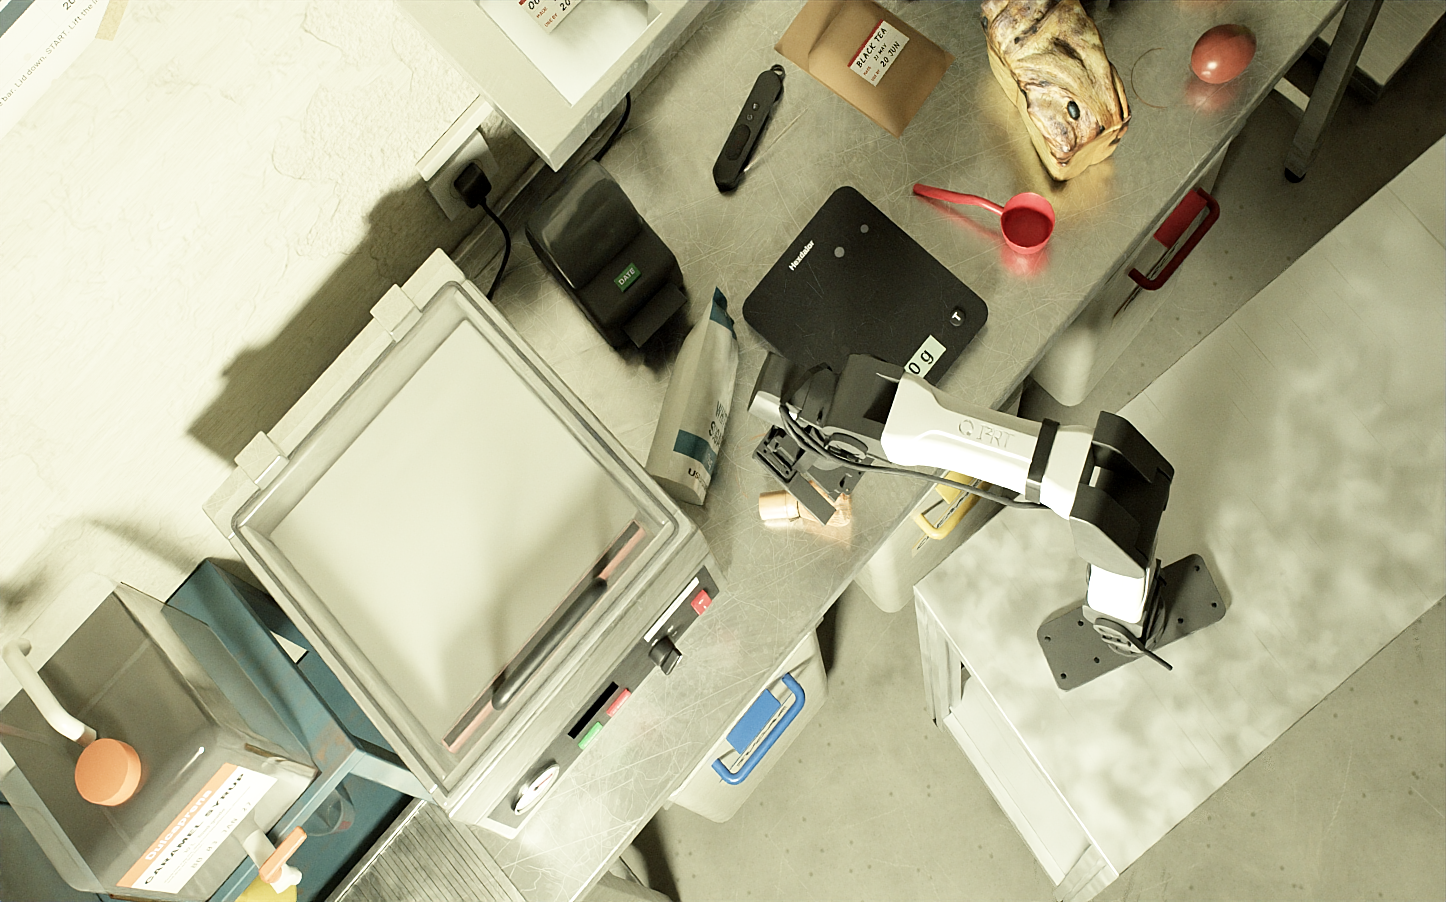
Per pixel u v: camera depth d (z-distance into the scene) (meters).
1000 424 1.391
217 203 1.577
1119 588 1.561
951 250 1.905
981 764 2.444
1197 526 1.783
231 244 1.632
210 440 1.818
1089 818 1.719
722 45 2.031
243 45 1.471
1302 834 2.475
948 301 1.862
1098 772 1.730
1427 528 1.743
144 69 1.399
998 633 1.787
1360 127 2.760
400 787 2.050
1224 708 1.727
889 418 1.422
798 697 2.119
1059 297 1.868
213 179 1.551
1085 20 1.811
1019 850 2.536
